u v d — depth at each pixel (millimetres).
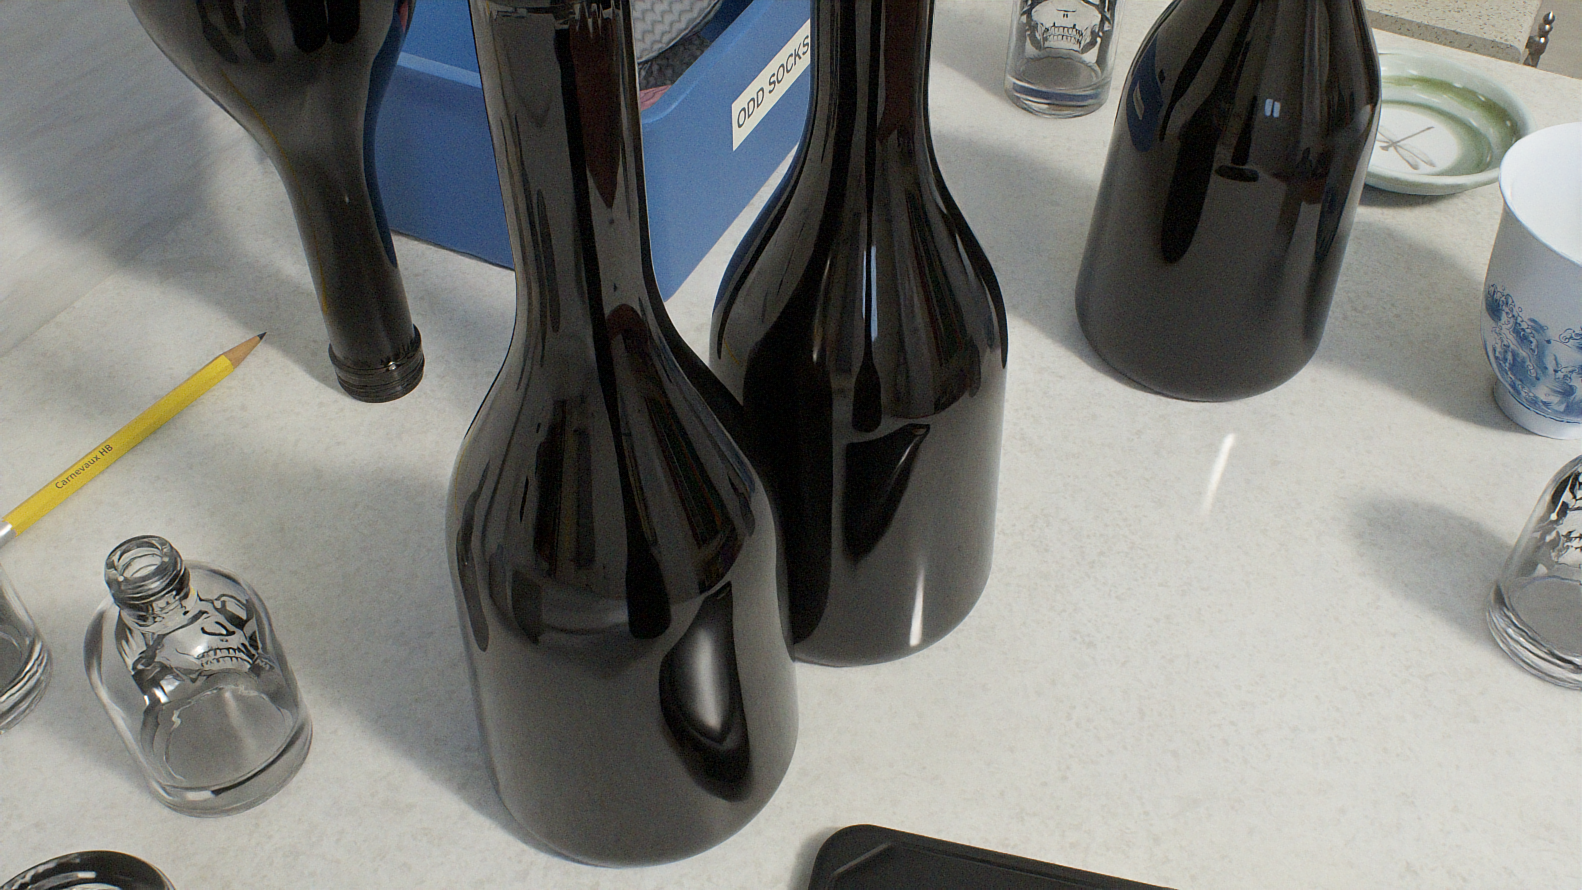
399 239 578
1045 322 545
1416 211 591
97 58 546
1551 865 395
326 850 398
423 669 438
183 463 496
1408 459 497
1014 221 586
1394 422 509
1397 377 525
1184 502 484
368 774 414
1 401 516
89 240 548
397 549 470
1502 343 482
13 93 522
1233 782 412
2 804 407
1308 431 506
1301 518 479
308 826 403
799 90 598
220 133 588
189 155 578
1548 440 503
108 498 485
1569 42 1536
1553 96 647
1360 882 391
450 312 548
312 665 439
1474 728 424
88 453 491
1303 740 422
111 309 550
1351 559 467
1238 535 474
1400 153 603
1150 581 461
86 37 542
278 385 522
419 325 543
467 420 510
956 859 386
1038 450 500
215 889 390
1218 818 404
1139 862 395
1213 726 425
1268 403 516
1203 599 456
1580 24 1520
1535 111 639
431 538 473
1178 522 478
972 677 436
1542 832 402
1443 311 549
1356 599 456
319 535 474
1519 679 436
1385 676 437
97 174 549
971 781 412
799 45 582
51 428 507
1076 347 535
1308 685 434
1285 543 472
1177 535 474
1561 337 459
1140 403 516
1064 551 470
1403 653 442
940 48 674
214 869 394
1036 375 525
